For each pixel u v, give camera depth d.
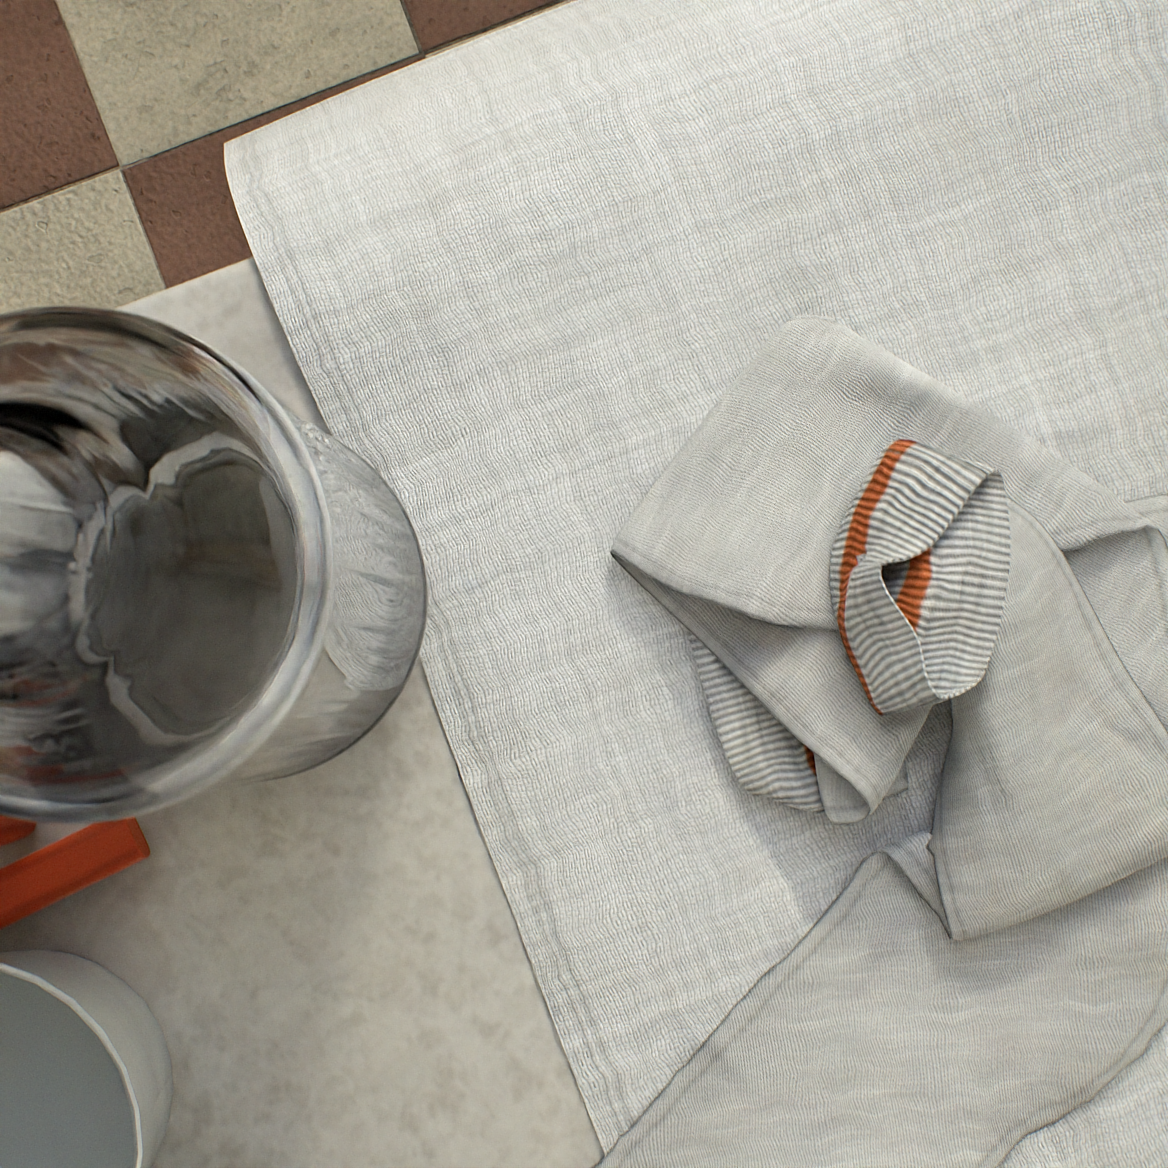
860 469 0.565
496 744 0.574
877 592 0.533
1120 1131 0.570
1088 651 0.562
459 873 0.574
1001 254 0.578
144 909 0.574
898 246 0.578
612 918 0.573
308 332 0.576
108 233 1.467
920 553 0.535
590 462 0.577
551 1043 0.573
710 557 0.559
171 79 1.470
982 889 0.556
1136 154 0.578
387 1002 0.573
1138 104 0.578
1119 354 0.577
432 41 1.470
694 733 0.574
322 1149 0.572
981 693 0.547
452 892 0.574
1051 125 0.577
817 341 0.564
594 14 0.624
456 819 0.575
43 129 1.469
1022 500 0.569
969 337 0.578
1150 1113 0.571
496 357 0.577
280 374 0.579
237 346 0.579
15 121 1.469
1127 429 0.576
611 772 0.574
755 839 0.573
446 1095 0.572
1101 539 0.571
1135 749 0.560
